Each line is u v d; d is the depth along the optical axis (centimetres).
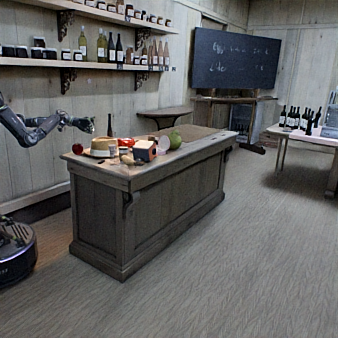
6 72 222.4
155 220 224.3
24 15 224.5
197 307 181.5
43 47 231.5
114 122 332.0
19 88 233.2
